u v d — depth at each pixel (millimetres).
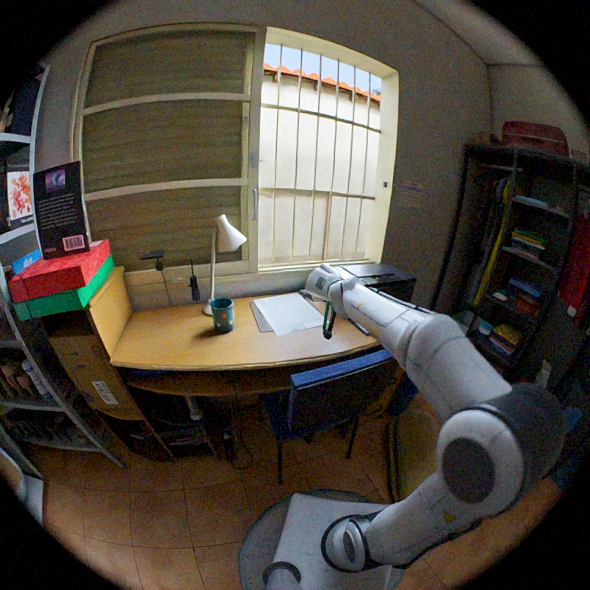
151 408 744
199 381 679
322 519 376
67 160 476
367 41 610
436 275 1492
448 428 131
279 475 852
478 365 148
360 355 842
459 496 91
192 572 384
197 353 627
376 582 190
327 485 873
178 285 861
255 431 1166
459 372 152
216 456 935
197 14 371
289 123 2215
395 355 244
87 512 449
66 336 509
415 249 1279
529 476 51
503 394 114
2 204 277
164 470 849
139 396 704
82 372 574
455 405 144
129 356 572
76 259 434
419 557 112
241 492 820
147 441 918
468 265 1650
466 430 111
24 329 425
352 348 689
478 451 92
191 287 813
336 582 209
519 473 57
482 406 110
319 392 533
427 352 190
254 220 845
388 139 949
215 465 939
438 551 418
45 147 398
